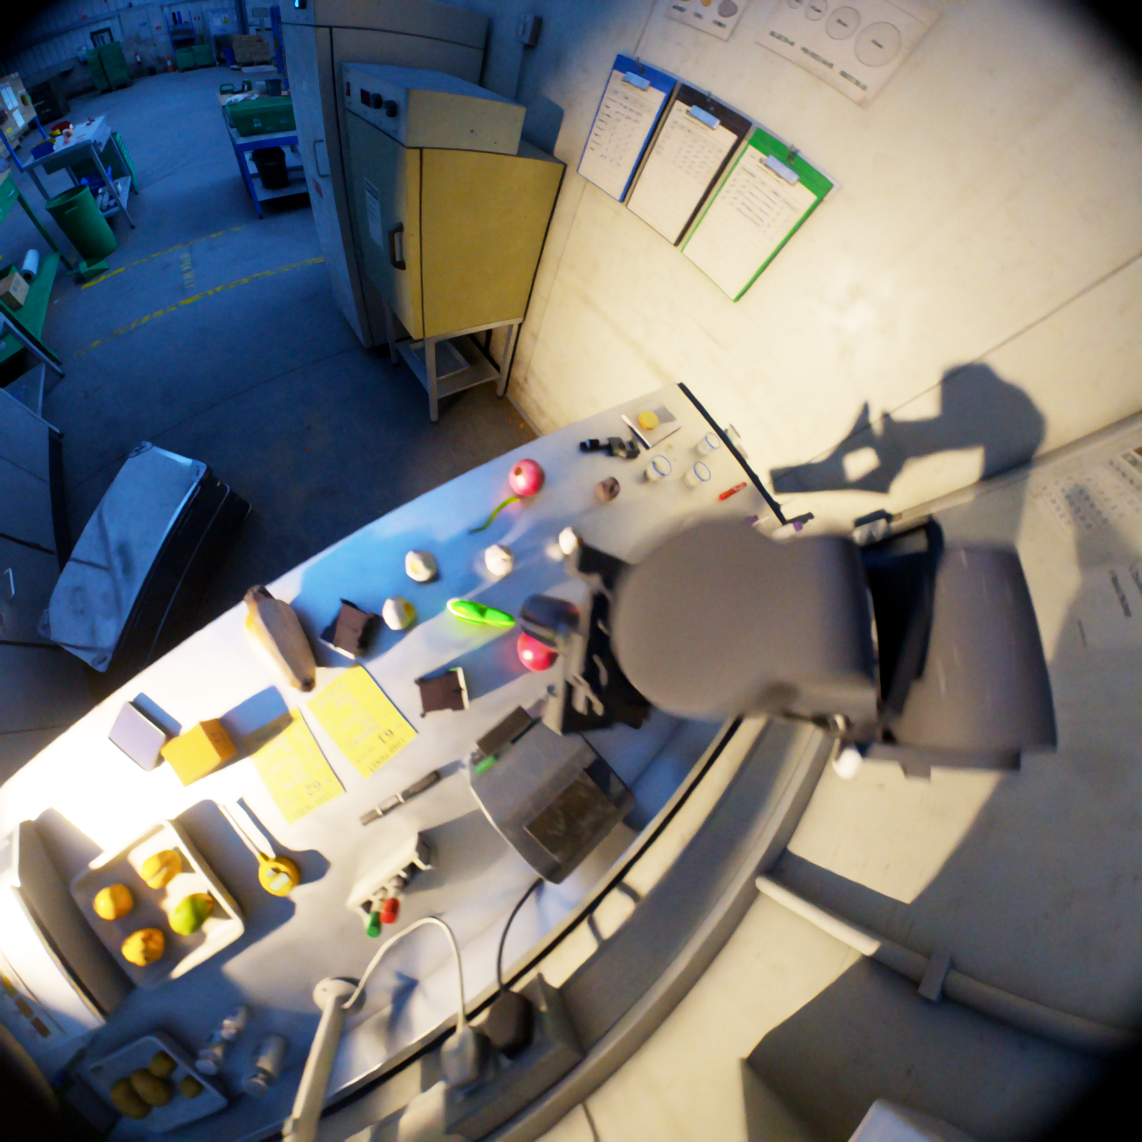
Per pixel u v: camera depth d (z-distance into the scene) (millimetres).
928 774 62
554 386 1408
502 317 1182
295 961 231
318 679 385
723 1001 153
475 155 556
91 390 856
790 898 196
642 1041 147
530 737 370
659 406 804
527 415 1715
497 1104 100
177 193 1323
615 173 628
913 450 533
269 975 207
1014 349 293
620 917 293
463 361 1511
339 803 341
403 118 404
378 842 341
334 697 385
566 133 634
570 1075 125
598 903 334
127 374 965
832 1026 94
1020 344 281
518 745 363
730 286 638
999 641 54
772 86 305
